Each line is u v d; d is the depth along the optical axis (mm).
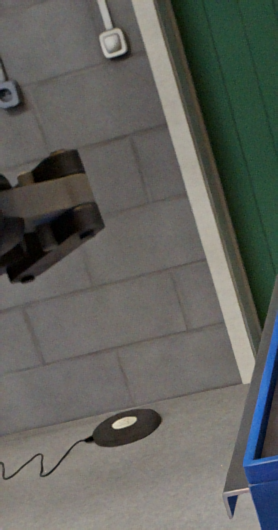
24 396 3940
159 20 3308
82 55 3385
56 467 3633
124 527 3119
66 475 3553
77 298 3747
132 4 3301
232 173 3649
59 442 3818
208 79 3523
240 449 1002
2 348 3865
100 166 3533
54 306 3770
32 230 360
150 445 3574
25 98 3464
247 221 3716
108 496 3327
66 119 3478
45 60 3404
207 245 3596
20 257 388
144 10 3292
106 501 3301
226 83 3522
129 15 3316
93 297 3738
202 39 3470
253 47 3463
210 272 3649
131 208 3583
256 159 3619
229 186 3670
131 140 3484
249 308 3802
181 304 3712
